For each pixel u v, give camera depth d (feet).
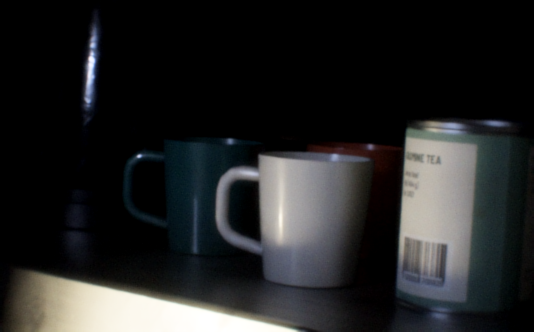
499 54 27.071
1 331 2.922
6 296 2.905
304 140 4.932
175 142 3.136
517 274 2.523
